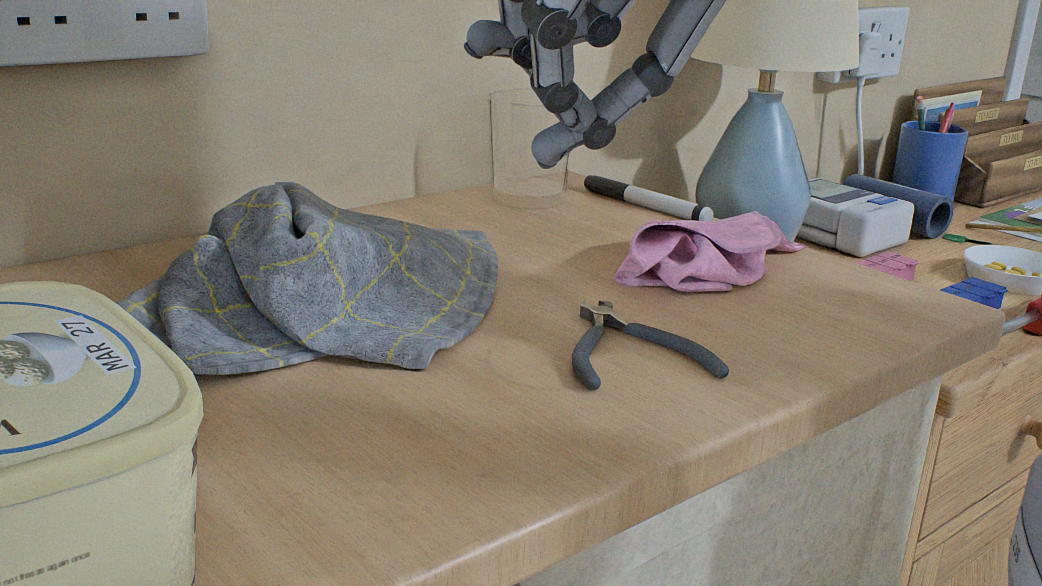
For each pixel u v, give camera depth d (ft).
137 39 2.233
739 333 2.095
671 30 1.400
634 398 1.799
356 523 1.407
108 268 2.289
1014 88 5.124
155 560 1.137
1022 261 3.569
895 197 3.912
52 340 1.273
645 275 2.370
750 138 3.294
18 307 1.366
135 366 1.215
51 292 1.420
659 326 2.112
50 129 2.254
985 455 3.094
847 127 4.328
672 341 1.987
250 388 1.771
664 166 3.636
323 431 1.642
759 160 3.282
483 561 1.375
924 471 2.830
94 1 2.152
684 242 2.412
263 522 1.399
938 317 2.227
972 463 3.045
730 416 1.751
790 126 3.326
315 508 1.437
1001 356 2.863
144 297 1.975
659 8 3.376
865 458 2.302
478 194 2.990
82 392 1.148
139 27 2.228
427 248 2.160
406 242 2.094
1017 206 4.288
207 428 1.635
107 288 2.176
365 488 1.490
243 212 2.071
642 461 1.597
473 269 2.267
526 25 1.338
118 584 1.112
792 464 2.055
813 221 3.726
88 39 2.167
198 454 1.559
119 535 1.088
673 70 1.431
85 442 1.046
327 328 1.913
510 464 1.571
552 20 1.295
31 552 1.027
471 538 1.385
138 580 1.129
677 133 3.627
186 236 2.539
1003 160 4.316
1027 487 2.151
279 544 1.354
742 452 1.724
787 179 3.294
